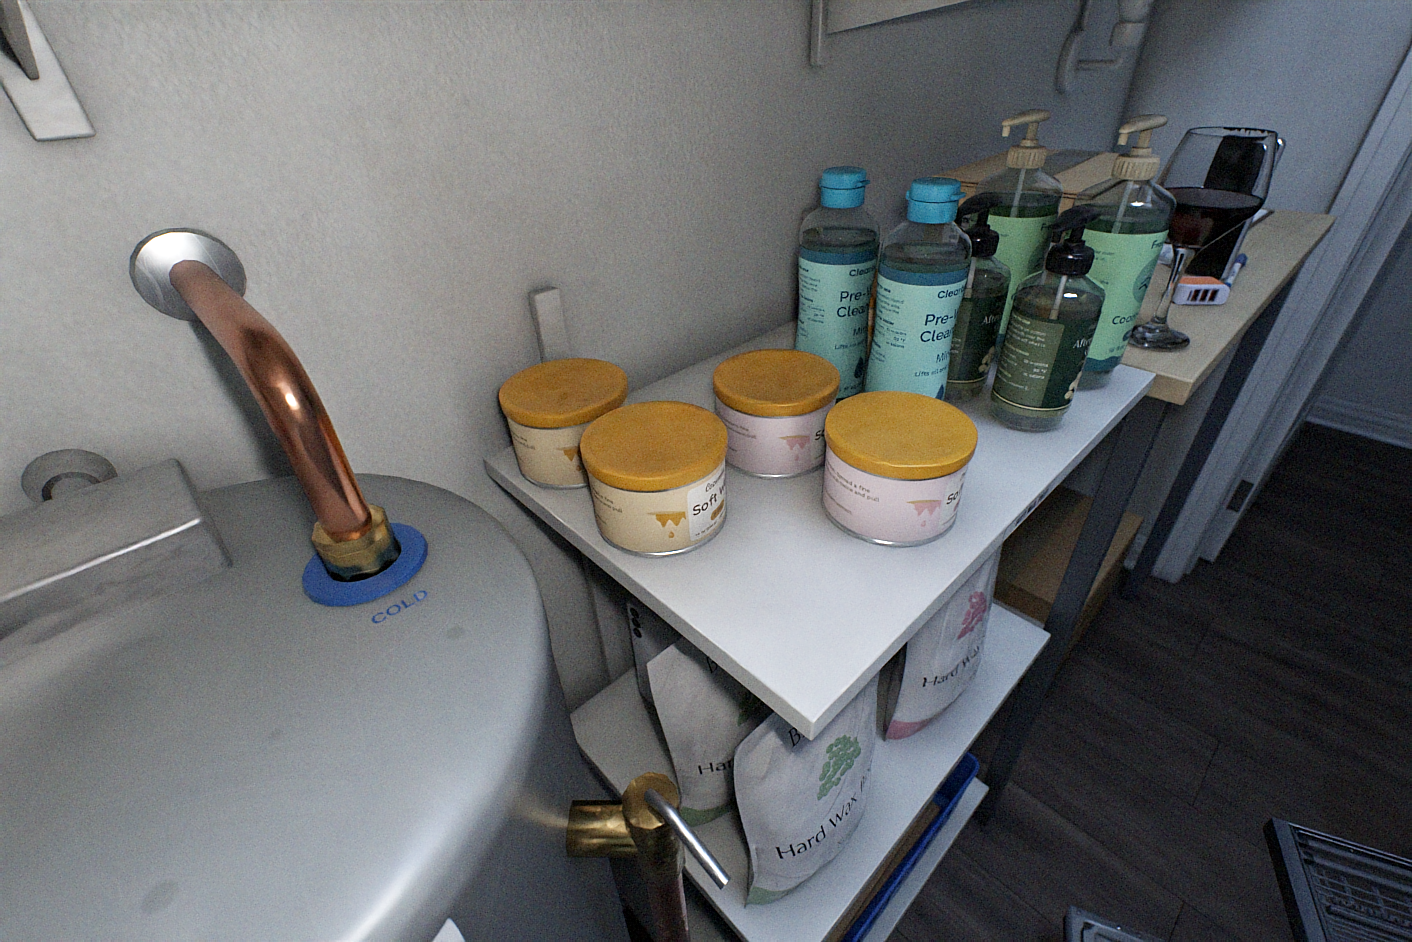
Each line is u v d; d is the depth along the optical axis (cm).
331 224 40.8
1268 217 106.3
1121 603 155.2
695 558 42.6
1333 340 129.2
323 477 28.3
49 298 33.3
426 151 43.0
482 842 23.7
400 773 23.4
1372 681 134.8
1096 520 74.6
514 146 46.9
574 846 32.8
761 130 63.1
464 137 44.3
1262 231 99.8
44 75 29.5
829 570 41.2
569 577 69.0
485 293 49.8
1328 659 139.7
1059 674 139.1
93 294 34.4
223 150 35.8
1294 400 137.8
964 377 56.6
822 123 68.7
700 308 66.9
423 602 30.4
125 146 33.1
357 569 30.8
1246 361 119.3
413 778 23.2
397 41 39.5
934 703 68.7
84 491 33.2
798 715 33.0
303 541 34.4
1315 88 108.4
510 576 32.2
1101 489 72.6
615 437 42.9
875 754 70.7
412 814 22.2
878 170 79.0
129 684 26.7
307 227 40.0
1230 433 137.0
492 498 57.9
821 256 50.9
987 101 90.4
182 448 40.0
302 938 19.3
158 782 23.2
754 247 68.9
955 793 101.6
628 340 61.8
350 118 39.3
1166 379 61.9
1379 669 137.2
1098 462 161.8
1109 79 117.0
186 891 20.3
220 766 23.7
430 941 22.0
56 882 20.6
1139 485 156.9
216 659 27.7
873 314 63.7
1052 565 130.5
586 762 85.4
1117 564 139.2
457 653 27.8
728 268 67.4
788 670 34.9
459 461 54.1
